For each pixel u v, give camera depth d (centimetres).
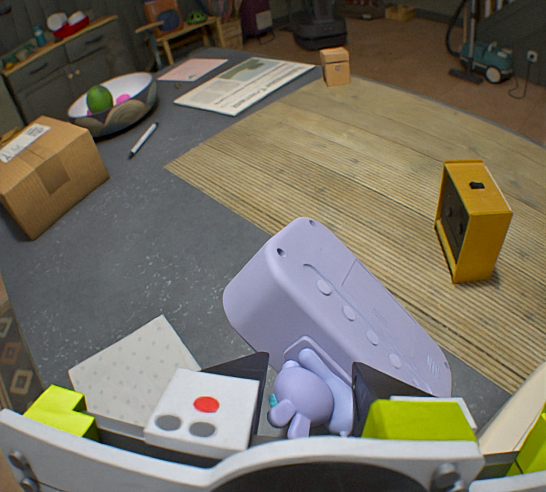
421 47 297.2
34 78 215.9
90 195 66.0
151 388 38.3
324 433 32.9
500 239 35.6
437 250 44.7
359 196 53.4
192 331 43.0
